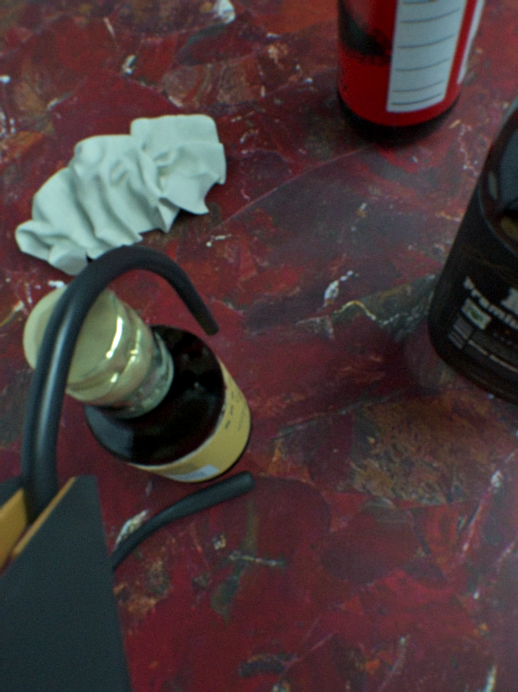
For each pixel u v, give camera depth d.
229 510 0.266
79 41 0.381
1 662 0.062
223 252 0.311
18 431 0.295
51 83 0.373
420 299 0.286
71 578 0.078
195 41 0.365
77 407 0.295
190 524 0.267
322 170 0.319
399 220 0.302
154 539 0.267
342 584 0.249
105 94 0.362
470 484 0.254
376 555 0.250
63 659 0.063
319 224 0.308
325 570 0.252
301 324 0.291
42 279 0.324
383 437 0.266
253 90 0.345
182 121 0.334
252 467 0.271
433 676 0.232
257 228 0.313
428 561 0.246
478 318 0.202
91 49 0.377
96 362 0.141
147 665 0.250
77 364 0.141
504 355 0.211
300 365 0.284
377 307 0.288
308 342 0.287
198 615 0.253
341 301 0.292
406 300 0.287
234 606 0.252
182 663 0.248
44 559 0.083
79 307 0.113
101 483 0.280
